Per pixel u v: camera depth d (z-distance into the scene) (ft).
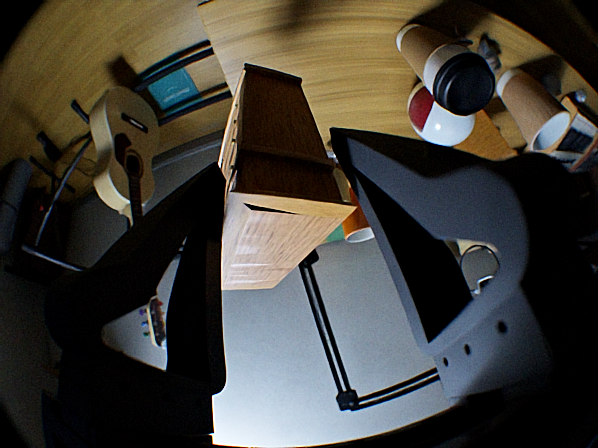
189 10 1.376
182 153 3.350
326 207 0.227
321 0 0.395
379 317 2.252
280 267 0.364
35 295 2.339
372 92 0.775
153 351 2.286
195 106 2.524
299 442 1.800
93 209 3.347
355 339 2.198
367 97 0.799
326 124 0.921
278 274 0.396
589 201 1.544
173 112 2.749
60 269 2.816
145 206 3.110
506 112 0.848
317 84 0.713
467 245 2.089
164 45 1.691
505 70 0.567
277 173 0.236
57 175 2.510
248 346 2.266
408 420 1.769
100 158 1.611
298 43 0.538
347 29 0.502
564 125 0.452
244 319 2.378
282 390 2.061
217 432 1.871
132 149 1.964
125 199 1.832
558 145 0.865
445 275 0.171
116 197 1.743
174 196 0.187
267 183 0.223
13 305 1.400
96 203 3.390
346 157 0.228
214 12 0.366
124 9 0.883
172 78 2.202
